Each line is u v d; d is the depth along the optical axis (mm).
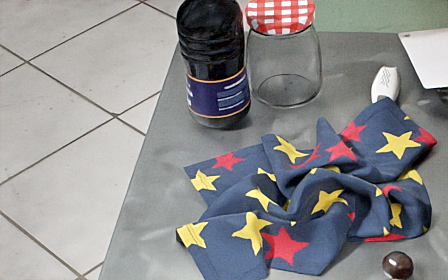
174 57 1151
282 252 922
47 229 2259
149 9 2891
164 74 2657
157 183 999
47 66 2711
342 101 1081
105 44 2772
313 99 1085
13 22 2882
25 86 2650
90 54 2741
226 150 1030
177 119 1069
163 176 1006
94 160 2421
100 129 2504
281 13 1018
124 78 2653
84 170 2396
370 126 1031
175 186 995
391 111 1041
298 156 1015
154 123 1066
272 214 912
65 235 2243
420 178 989
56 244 2224
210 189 987
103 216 2282
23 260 2193
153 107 2558
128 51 2742
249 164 1011
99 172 2389
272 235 921
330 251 912
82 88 2630
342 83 1104
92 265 2175
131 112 2547
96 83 2643
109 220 2272
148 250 934
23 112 2569
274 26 1003
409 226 938
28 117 2553
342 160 950
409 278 900
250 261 907
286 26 1004
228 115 1038
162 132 1055
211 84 1013
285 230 913
